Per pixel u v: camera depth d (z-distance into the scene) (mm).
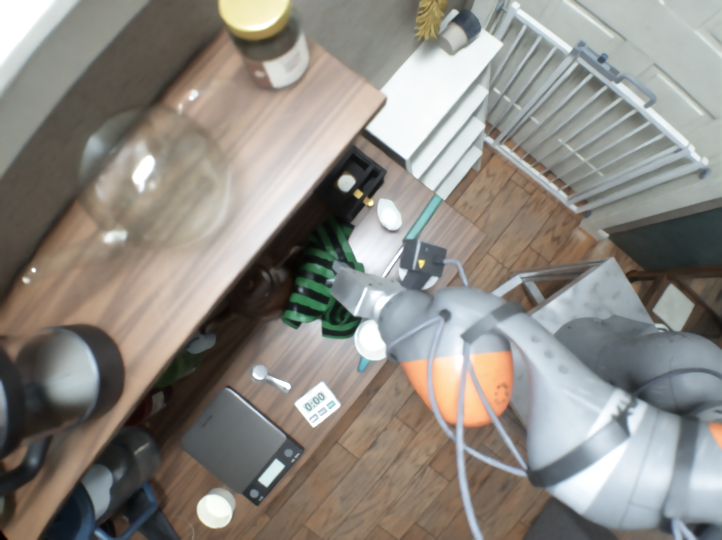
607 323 957
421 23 850
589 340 883
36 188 342
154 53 360
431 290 853
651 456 311
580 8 989
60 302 382
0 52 197
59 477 366
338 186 863
